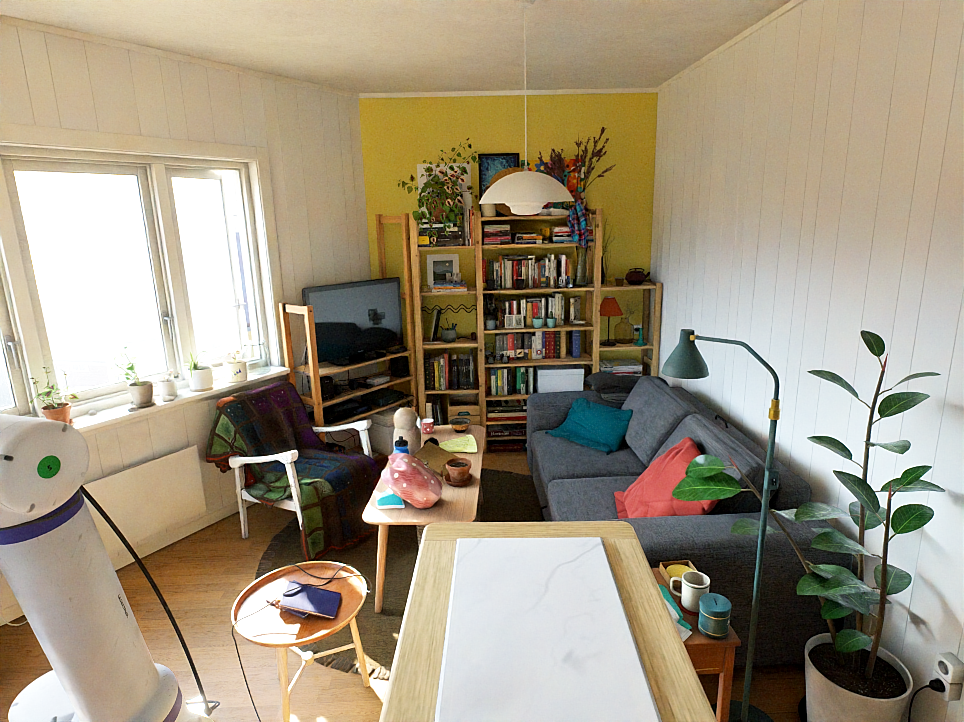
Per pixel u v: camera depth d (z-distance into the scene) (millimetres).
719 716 1765
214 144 3274
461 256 4440
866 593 2000
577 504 2770
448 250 4426
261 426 3346
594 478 3043
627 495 2699
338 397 3837
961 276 1719
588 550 1389
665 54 3312
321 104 3883
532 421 3799
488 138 4247
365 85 3892
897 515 1756
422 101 4171
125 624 905
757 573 1876
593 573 1300
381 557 2642
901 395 1830
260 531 3428
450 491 2771
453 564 1366
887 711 1820
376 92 4117
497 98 4186
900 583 1858
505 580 1283
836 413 2317
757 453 2672
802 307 2524
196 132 3194
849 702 1847
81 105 2722
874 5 2035
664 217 4172
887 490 1810
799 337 2554
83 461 806
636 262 4502
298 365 3958
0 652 2505
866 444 1802
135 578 3004
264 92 3517
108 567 880
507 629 1132
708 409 3281
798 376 2571
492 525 1534
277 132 3623
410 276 4164
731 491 2115
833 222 2296
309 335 3570
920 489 1765
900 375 1972
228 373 3448
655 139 4294
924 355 1866
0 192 2565
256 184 3557
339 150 4056
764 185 2802
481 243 4113
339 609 2050
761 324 2873
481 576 1300
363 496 3272
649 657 1066
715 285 3376
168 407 3115
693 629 1745
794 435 2618
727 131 3164
